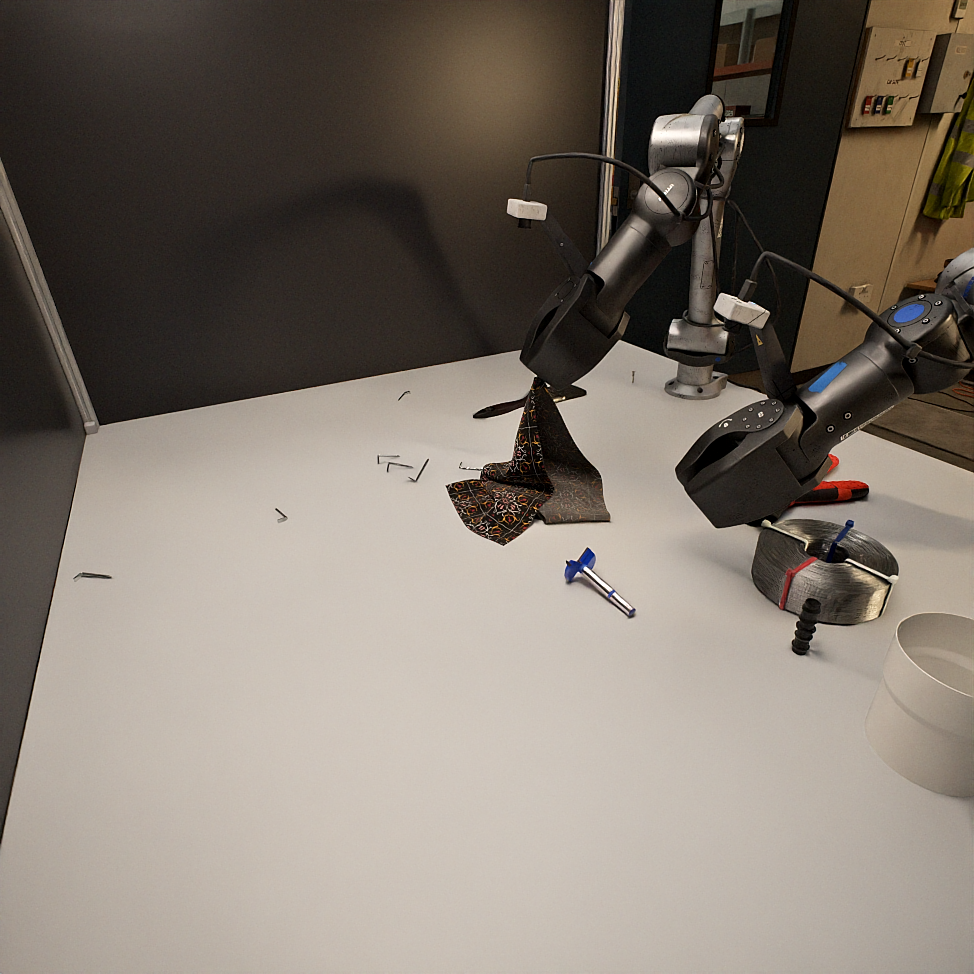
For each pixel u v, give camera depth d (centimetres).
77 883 41.4
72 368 105.9
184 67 97.1
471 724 51.8
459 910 39.2
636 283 72.1
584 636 60.7
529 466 80.6
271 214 111.4
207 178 104.7
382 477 91.8
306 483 90.8
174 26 94.5
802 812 44.2
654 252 70.5
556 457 87.3
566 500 81.8
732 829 43.2
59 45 89.7
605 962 36.4
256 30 99.2
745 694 53.7
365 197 117.3
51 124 92.9
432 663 58.1
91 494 89.9
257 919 39.1
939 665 49.5
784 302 275.1
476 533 77.4
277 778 47.9
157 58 95.2
